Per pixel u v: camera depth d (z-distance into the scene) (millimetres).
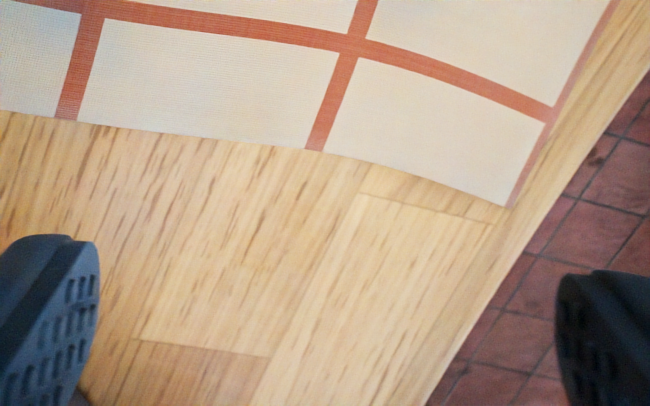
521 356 1684
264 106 172
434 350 221
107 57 160
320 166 185
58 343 88
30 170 173
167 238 189
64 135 170
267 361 214
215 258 194
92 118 167
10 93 161
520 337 1656
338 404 226
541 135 188
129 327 201
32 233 182
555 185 198
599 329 86
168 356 207
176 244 190
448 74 175
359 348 217
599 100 187
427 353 221
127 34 159
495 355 1673
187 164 179
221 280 198
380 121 179
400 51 171
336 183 188
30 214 179
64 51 158
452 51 172
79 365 98
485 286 212
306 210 191
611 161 1458
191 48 162
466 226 201
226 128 173
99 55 160
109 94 165
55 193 177
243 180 184
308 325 210
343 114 176
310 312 208
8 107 163
